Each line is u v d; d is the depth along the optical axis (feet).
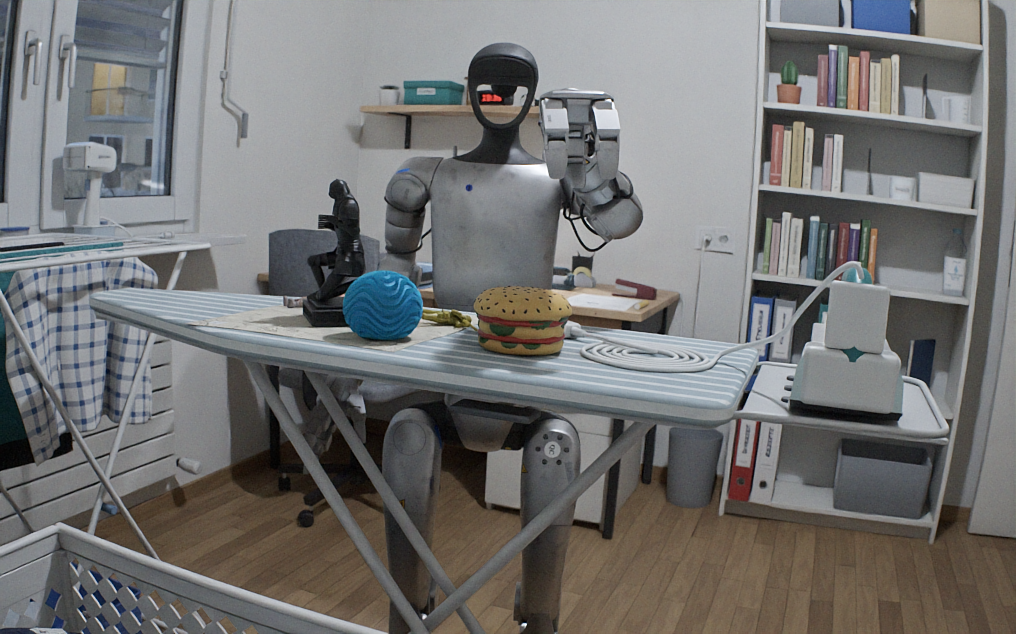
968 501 9.284
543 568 4.565
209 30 8.347
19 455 5.102
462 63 10.863
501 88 4.375
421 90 10.511
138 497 8.231
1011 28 8.245
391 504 3.925
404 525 3.916
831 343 2.526
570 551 8.463
